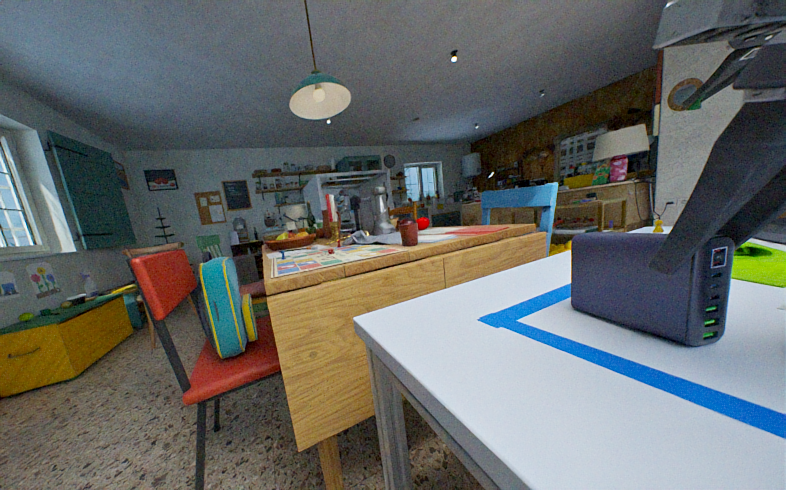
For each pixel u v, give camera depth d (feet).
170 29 5.208
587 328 0.713
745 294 0.772
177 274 2.279
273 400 3.470
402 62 7.531
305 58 6.717
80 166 7.526
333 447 1.790
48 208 6.792
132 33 5.171
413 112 11.480
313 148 14.377
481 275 2.000
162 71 6.416
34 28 4.751
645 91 10.545
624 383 0.501
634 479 0.339
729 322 0.647
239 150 12.857
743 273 0.908
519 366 0.596
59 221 6.904
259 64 6.689
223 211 12.783
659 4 6.627
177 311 8.876
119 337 6.468
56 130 7.285
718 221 0.475
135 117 8.430
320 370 1.508
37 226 6.538
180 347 5.722
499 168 17.327
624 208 6.288
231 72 6.847
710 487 0.319
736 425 0.390
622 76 10.875
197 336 6.241
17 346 4.533
